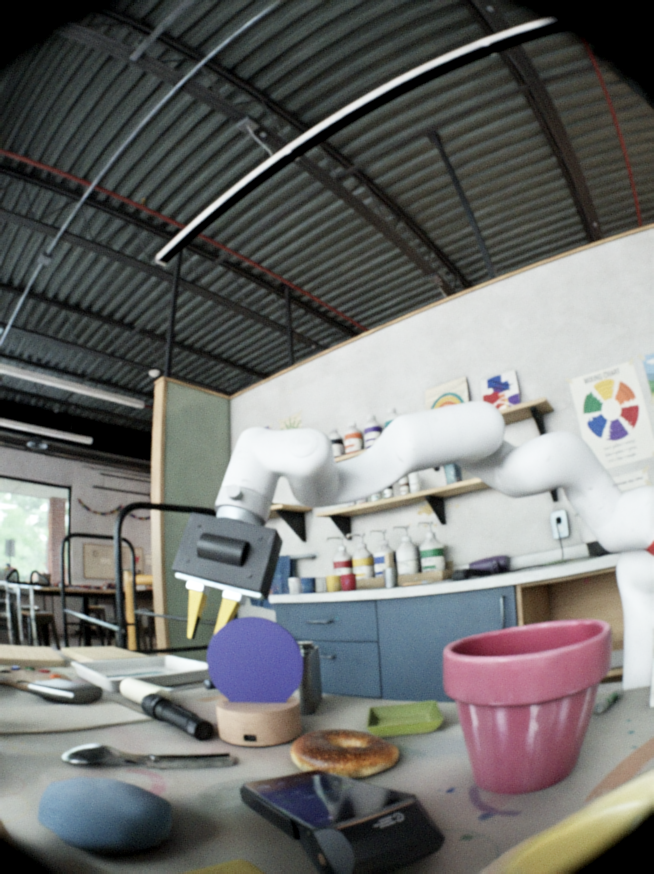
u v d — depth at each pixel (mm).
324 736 388
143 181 2998
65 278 3984
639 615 562
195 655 2767
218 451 3386
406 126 2668
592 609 1634
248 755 396
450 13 1596
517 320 2123
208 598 2984
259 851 201
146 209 2778
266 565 561
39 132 2185
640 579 571
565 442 581
